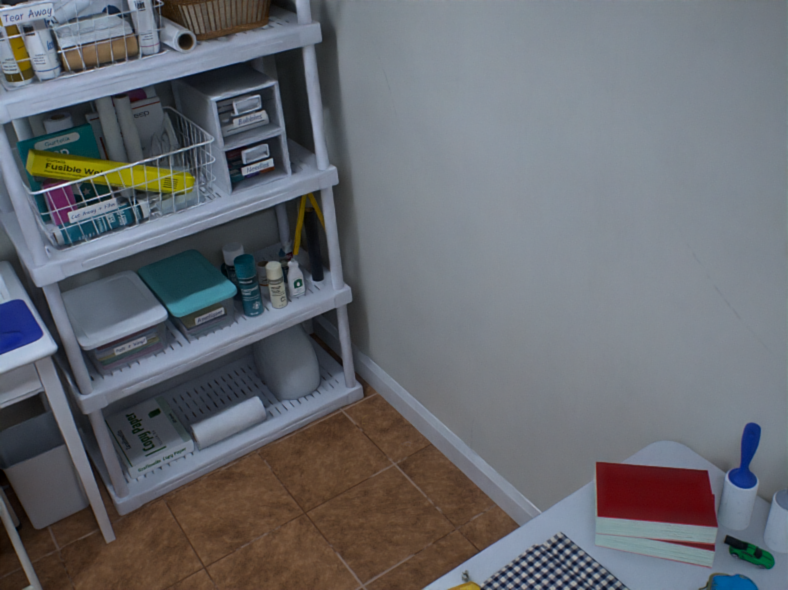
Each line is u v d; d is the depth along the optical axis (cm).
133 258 278.0
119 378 241.4
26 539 254.3
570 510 155.5
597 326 184.6
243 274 254.3
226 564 241.4
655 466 151.3
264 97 241.1
